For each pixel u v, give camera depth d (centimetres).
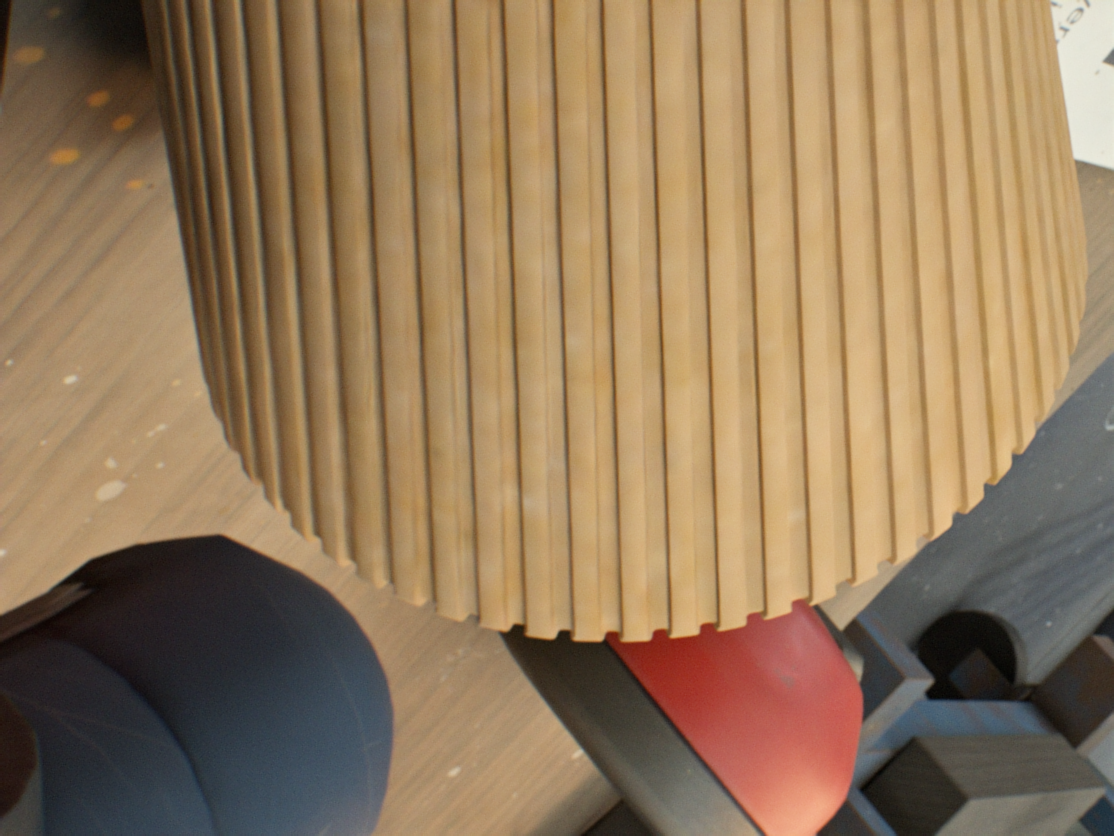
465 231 21.3
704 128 20.7
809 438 23.8
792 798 41.8
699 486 23.8
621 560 24.3
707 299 22.1
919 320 23.8
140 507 34.7
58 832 9.0
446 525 24.2
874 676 243.4
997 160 23.8
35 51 26.6
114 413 32.6
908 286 23.5
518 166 20.6
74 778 9.2
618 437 23.0
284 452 25.3
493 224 21.2
